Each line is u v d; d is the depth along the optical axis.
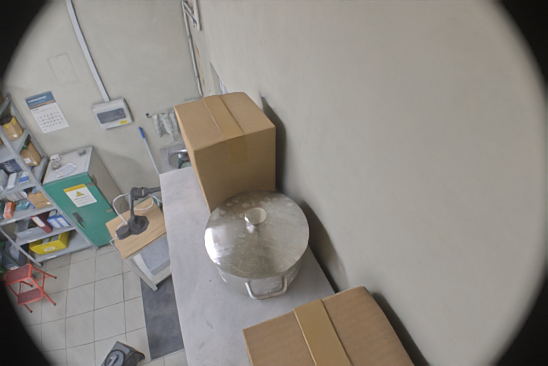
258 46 0.595
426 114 0.223
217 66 1.222
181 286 0.540
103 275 2.639
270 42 0.519
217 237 0.477
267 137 0.558
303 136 0.497
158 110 2.451
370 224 0.361
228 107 0.603
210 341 0.464
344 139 0.365
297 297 0.525
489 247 0.193
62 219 2.411
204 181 0.562
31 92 1.846
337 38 0.312
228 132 0.528
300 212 0.526
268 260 0.445
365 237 0.383
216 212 0.525
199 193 0.729
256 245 0.457
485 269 0.201
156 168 2.787
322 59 0.359
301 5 0.365
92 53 1.881
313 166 0.492
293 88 0.479
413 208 0.272
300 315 0.344
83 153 2.298
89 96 2.096
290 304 0.515
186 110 0.596
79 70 1.921
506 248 0.178
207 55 1.450
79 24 1.698
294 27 0.406
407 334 0.337
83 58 1.875
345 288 0.506
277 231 0.476
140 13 1.834
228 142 0.518
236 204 0.528
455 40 0.175
